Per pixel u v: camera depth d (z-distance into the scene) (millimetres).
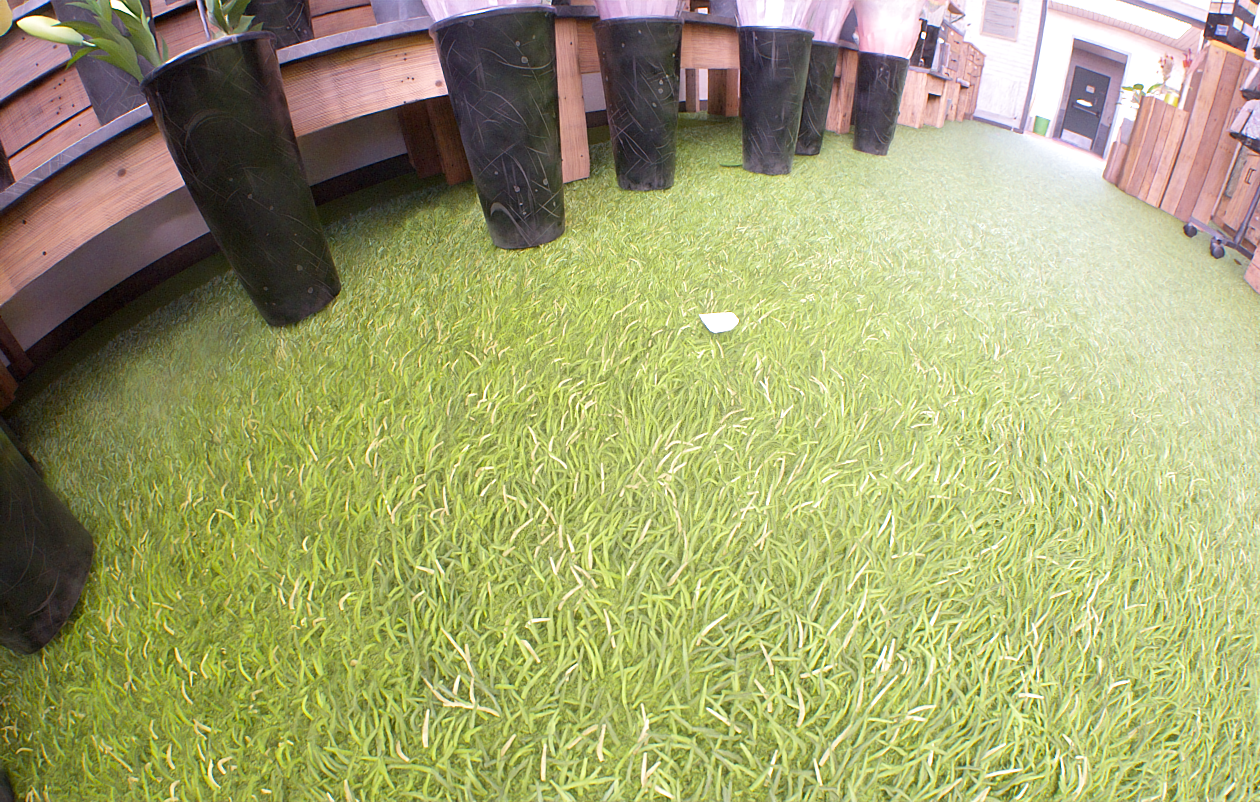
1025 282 480
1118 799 91
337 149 1155
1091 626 170
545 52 416
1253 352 332
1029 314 406
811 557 234
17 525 157
